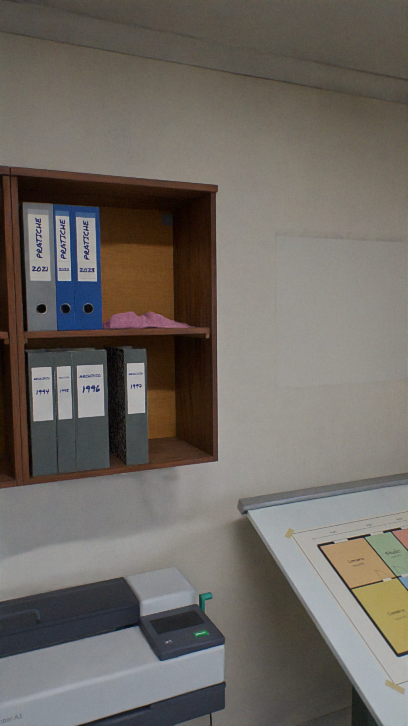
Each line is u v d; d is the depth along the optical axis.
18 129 1.800
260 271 2.190
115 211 1.939
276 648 2.366
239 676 2.304
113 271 1.954
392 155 2.399
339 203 2.311
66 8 1.749
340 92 2.269
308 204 2.252
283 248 2.223
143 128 1.961
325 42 1.988
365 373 2.436
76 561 1.991
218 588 2.231
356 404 2.430
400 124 2.402
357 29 1.899
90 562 2.012
